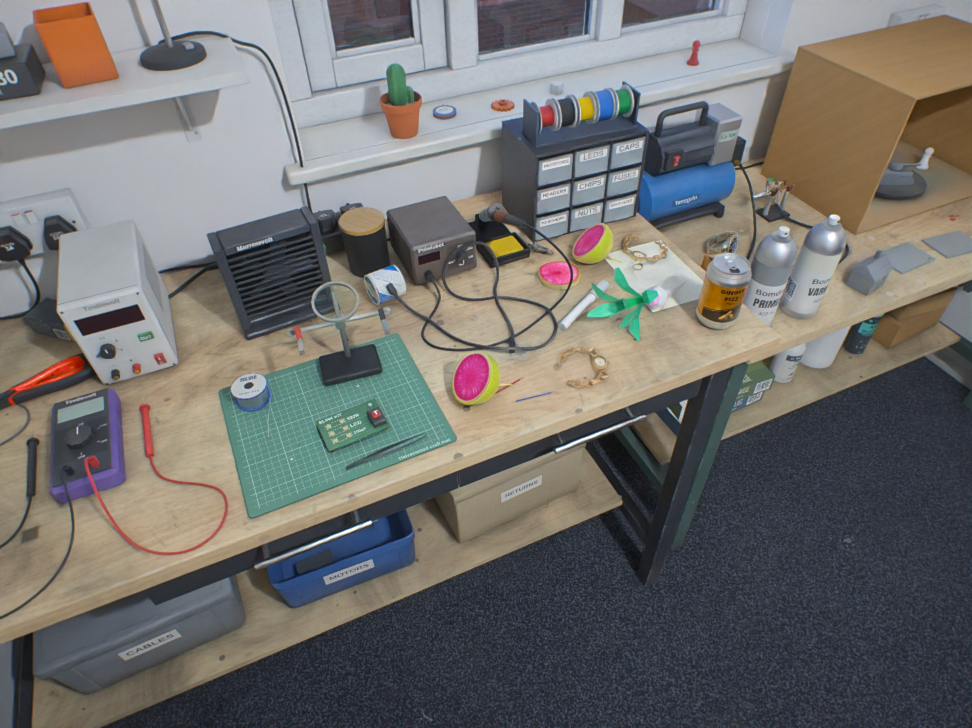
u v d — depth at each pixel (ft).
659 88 4.540
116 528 2.674
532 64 4.602
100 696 4.431
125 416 3.155
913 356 6.542
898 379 7.205
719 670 5.074
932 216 4.793
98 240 3.294
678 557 5.757
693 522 6.001
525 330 3.511
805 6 4.732
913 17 5.093
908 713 4.826
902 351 6.596
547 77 4.725
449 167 4.365
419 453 2.941
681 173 4.549
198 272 3.885
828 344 6.227
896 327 6.439
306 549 2.948
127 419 3.141
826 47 4.568
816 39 4.975
